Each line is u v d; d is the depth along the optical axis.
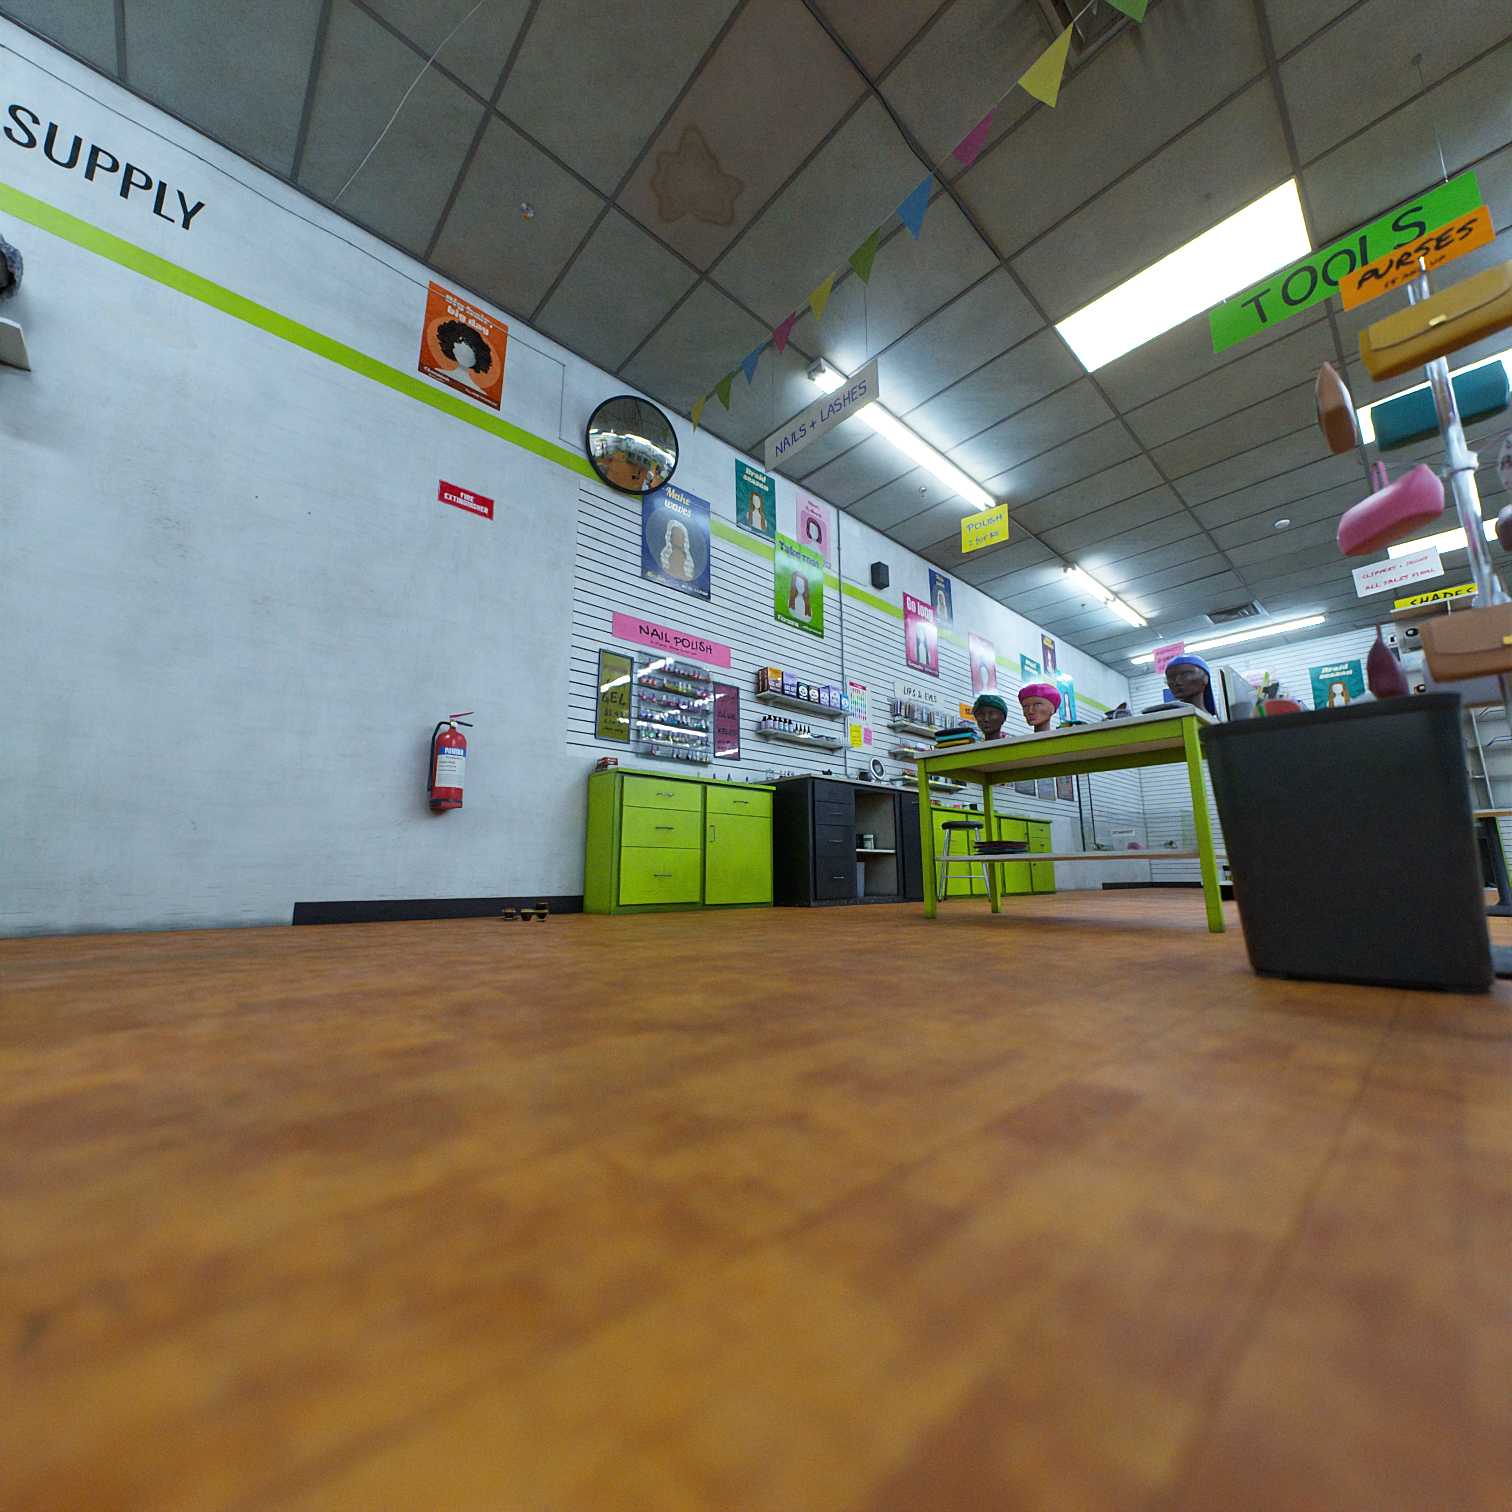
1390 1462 0.214
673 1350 0.266
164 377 2.771
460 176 3.175
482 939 2.098
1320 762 1.185
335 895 2.927
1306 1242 0.341
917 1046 0.740
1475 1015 0.888
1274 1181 0.409
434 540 3.453
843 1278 0.313
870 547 6.318
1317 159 3.121
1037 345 4.215
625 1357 0.262
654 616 4.388
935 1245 0.340
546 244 3.514
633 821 3.655
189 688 2.682
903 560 6.707
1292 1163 0.435
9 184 2.529
